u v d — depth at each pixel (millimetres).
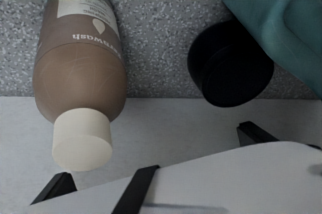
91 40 196
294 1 188
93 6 237
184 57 350
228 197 58
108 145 165
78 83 177
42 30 225
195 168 76
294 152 71
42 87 182
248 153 76
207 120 377
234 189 60
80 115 166
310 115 430
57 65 180
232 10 262
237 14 250
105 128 170
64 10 225
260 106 422
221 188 62
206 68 294
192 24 320
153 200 65
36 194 259
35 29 288
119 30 307
